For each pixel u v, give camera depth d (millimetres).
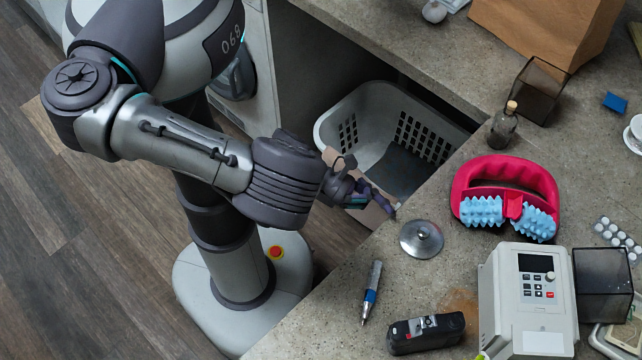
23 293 1700
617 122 921
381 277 763
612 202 825
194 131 540
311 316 732
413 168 1923
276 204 529
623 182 846
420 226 800
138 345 1603
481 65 1005
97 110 525
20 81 2286
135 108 529
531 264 667
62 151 2047
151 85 605
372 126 1986
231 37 667
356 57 1819
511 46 1028
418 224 803
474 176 823
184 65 631
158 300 1690
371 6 1108
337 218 1856
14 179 1973
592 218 809
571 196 833
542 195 829
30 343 1599
